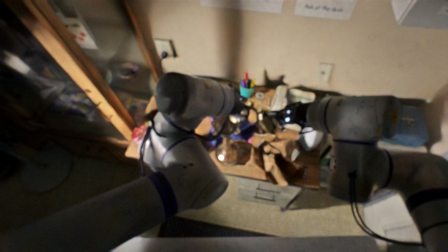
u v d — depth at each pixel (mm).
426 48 946
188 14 1016
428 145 1126
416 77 1079
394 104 482
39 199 1727
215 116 578
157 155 550
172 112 464
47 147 1954
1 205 1709
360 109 500
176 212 447
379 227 1425
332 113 551
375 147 511
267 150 1043
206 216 1654
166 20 1064
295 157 1068
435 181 460
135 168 1848
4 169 1746
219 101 545
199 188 461
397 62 1028
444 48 932
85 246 341
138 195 403
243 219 1640
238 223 1627
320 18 920
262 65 1197
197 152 508
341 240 964
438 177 467
